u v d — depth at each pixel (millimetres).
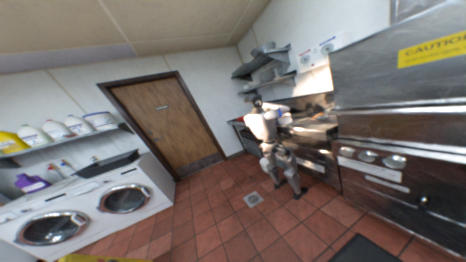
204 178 2037
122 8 941
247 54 1999
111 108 1654
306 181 1395
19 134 1251
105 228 1374
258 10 1393
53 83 1422
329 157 957
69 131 1409
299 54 1229
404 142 520
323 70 1235
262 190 1441
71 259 685
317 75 1305
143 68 1700
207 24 1382
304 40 1234
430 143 464
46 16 850
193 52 1887
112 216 1361
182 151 2173
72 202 1225
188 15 1181
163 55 1756
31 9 787
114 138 1726
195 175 2214
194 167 2308
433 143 458
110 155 1746
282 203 1209
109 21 1016
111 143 1724
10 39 938
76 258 704
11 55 1079
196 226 1219
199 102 2057
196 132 2201
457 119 392
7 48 1003
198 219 1292
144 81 1759
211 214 1308
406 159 502
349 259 729
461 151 417
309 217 1019
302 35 1226
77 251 1312
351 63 527
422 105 433
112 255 1162
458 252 552
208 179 1979
